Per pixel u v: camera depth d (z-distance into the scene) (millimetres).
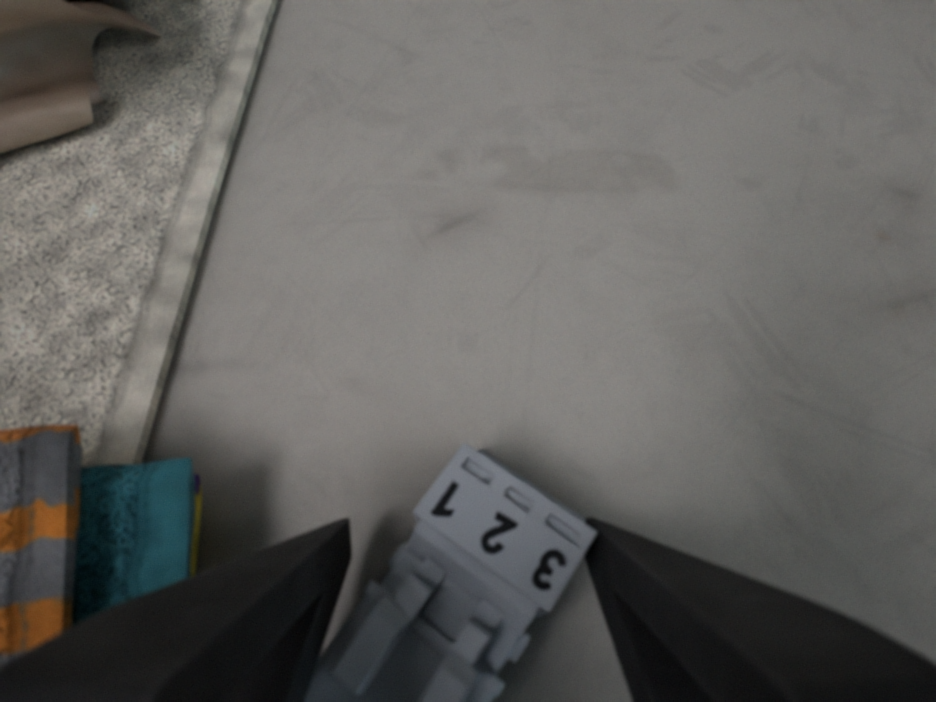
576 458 156
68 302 175
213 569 103
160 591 93
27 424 160
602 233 184
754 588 93
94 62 217
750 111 203
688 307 173
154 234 184
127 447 156
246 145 204
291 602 105
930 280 173
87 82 200
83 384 164
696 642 86
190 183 192
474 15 227
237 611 87
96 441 157
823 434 156
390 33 225
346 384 167
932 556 143
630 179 192
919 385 160
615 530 127
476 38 222
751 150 196
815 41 215
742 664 74
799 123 200
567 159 197
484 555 124
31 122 192
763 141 197
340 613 142
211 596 92
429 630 122
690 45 217
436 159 199
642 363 166
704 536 147
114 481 130
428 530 128
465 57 218
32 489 120
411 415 162
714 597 90
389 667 121
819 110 202
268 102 212
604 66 214
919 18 218
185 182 192
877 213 184
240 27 222
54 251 183
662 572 101
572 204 189
